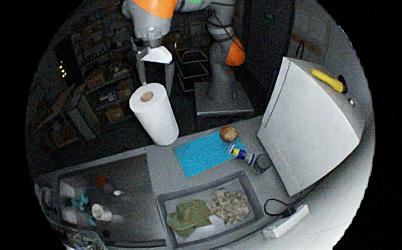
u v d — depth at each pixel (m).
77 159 1.622
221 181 0.594
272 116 0.597
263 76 2.156
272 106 0.581
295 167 0.494
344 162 0.398
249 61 2.374
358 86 0.281
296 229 0.222
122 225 0.478
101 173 0.637
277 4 1.000
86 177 0.654
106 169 0.655
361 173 0.120
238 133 0.807
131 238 0.442
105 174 0.635
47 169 1.198
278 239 0.236
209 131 0.817
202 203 0.561
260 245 0.267
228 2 0.387
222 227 0.500
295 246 0.137
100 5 1.278
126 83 1.687
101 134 1.938
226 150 0.738
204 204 0.560
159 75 2.911
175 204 0.569
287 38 1.175
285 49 1.312
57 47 3.016
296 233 0.197
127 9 0.201
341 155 0.242
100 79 1.304
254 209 0.522
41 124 0.942
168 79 0.383
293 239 0.176
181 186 0.627
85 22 1.276
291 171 0.524
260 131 0.729
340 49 0.311
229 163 0.696
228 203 0.511
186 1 0.289
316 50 0.842
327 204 0.205
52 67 1.477
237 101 1.041
